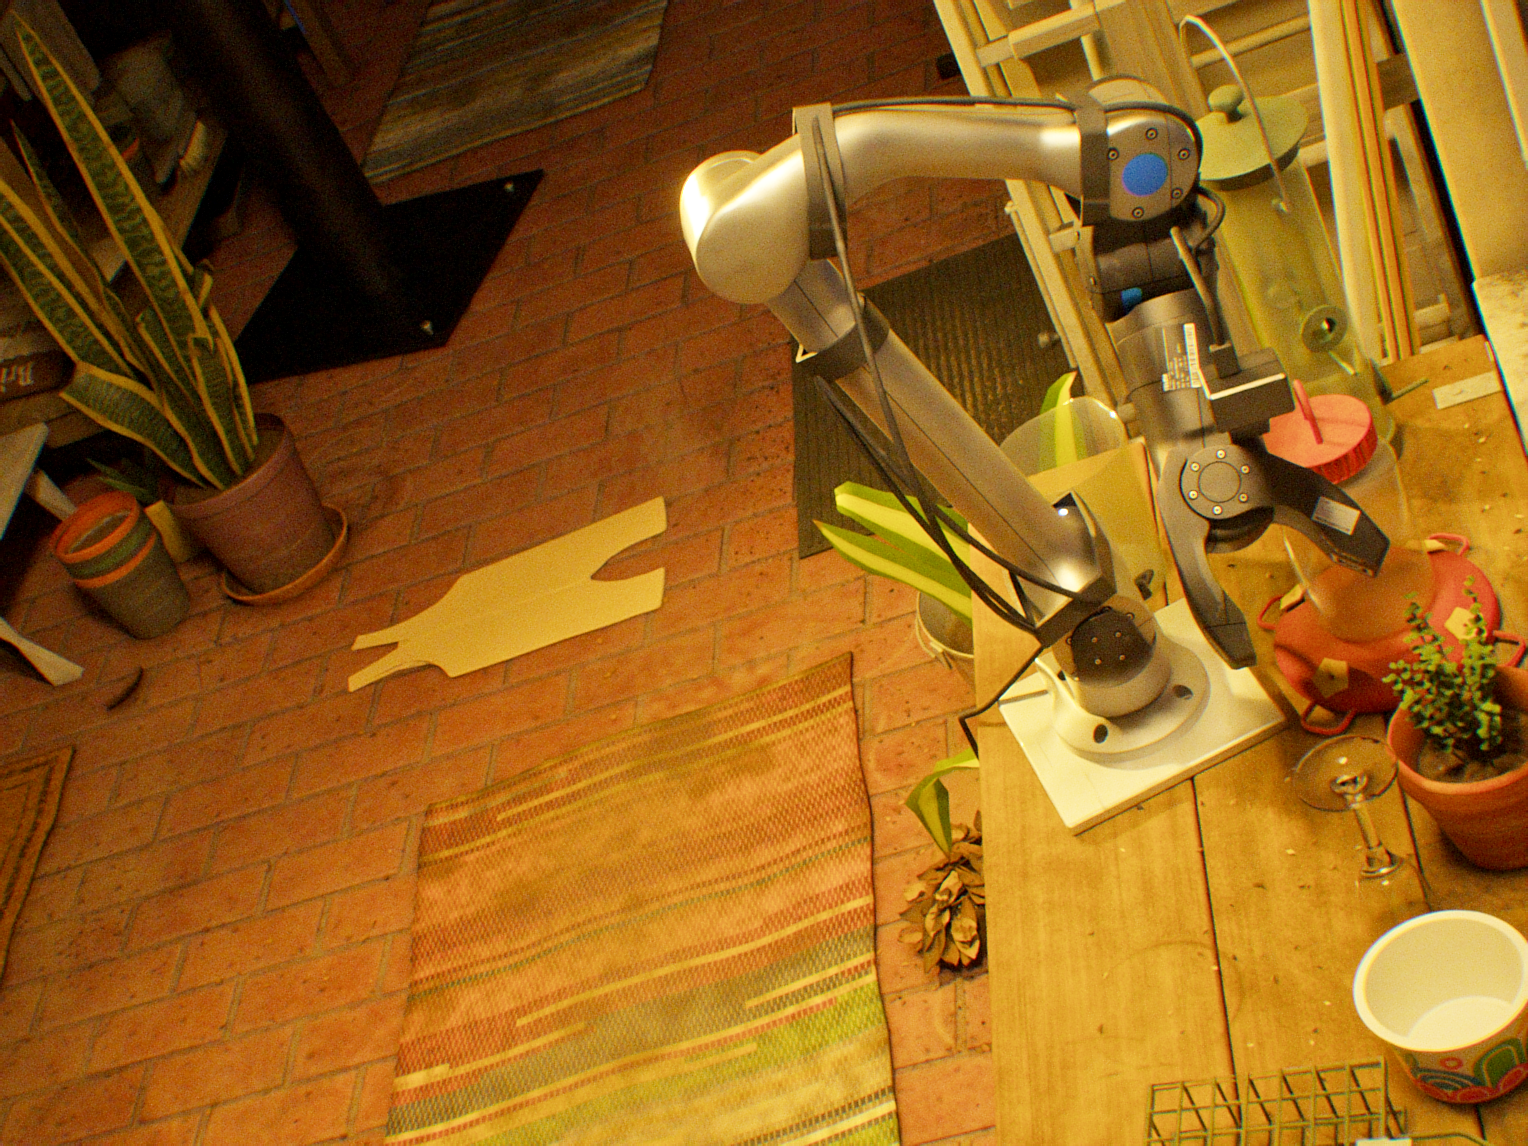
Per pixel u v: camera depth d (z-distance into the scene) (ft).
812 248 4.694
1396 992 4.581
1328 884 4.973
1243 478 4.708
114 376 12.392
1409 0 5.654
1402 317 7.615
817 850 9.685
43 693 13.103
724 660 10.892
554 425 13.012
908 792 9.765
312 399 14.365
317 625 12.491
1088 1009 4.985
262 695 12.216
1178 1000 4.907
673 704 10.808
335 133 14.537
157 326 12.571
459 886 10.424
